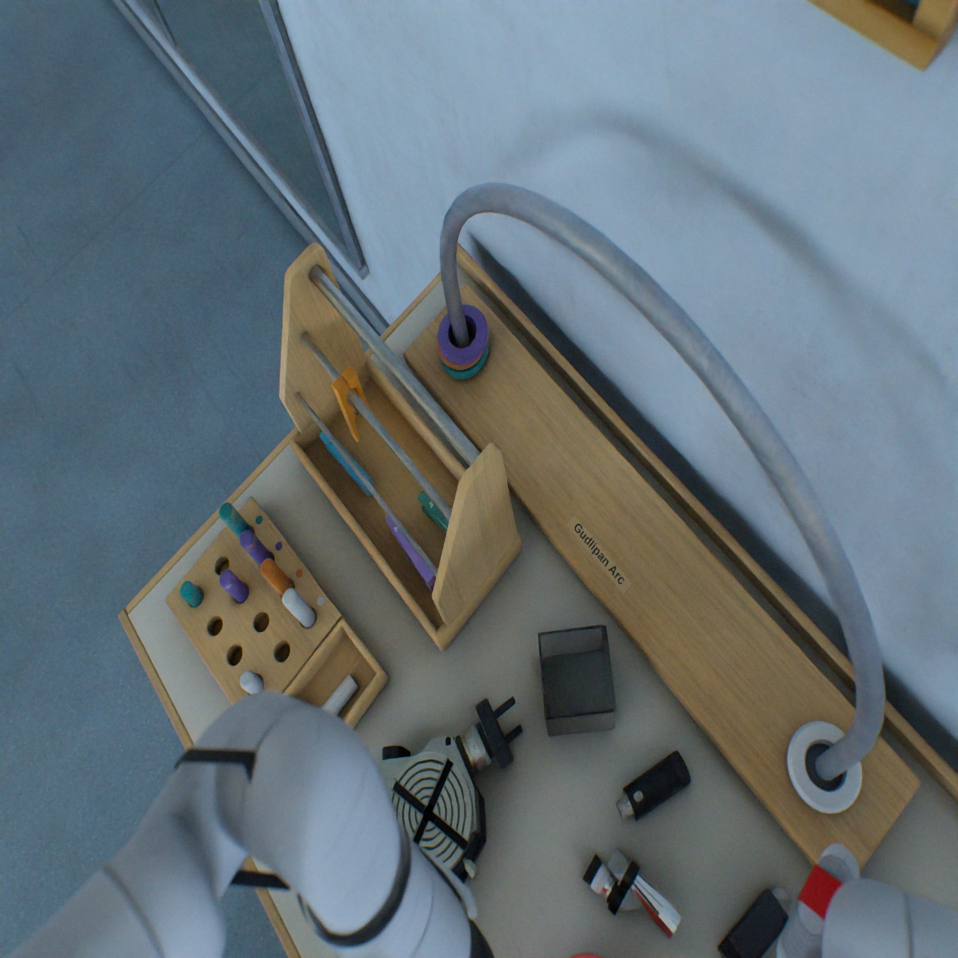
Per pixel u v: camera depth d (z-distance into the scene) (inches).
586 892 32.71
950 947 16.65
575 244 23.71
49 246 93.33
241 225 89.54
